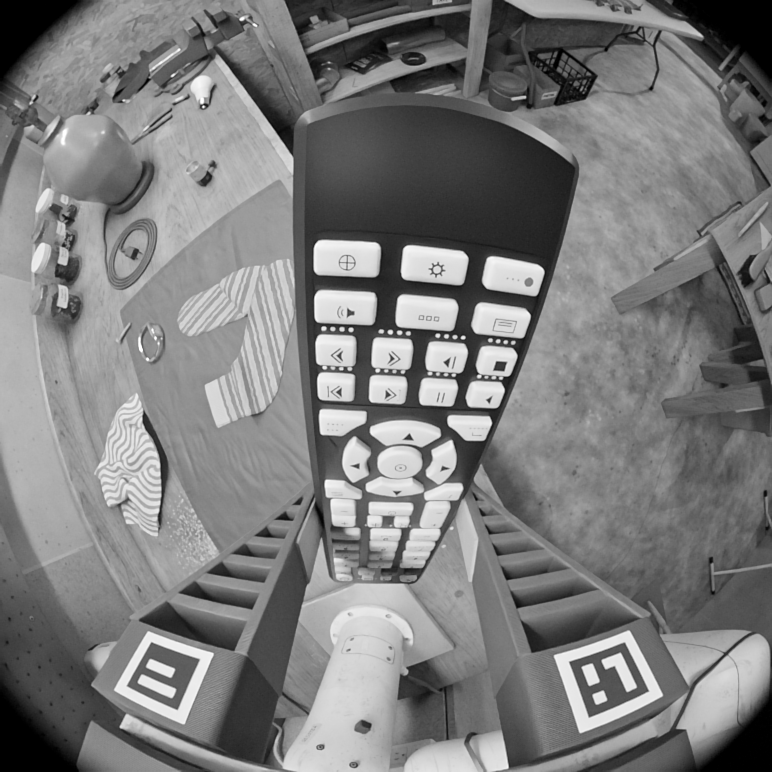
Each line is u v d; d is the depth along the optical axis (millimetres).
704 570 1129
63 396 448
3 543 202
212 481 451
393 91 1209
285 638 66
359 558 135
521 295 59
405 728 370
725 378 971
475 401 73
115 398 477
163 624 54
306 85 907
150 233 472
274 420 442
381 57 1036
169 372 462
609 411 1239
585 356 1255
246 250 452
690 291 1189
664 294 1209
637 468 1216
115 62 485
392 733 210
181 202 472
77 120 248
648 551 1191
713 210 1153
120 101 528
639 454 1216
